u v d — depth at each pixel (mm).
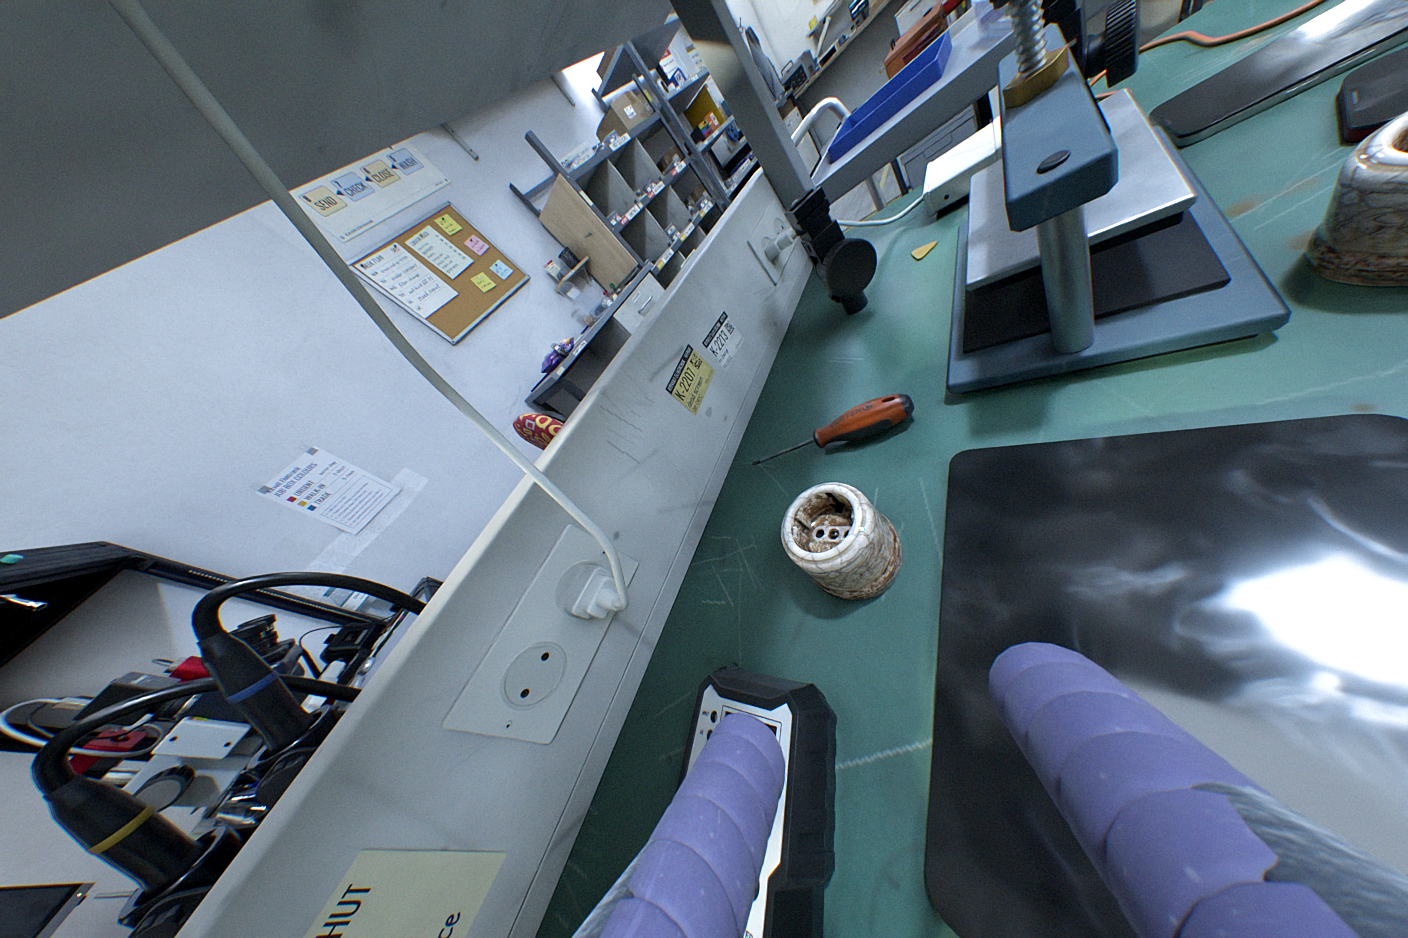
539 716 210
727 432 365
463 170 1663
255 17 135
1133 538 135
